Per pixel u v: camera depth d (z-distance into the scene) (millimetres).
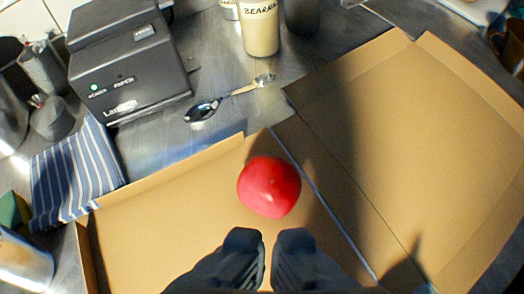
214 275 92
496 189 179
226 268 98
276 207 234
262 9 376
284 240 109
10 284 236
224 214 290
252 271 105
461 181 209
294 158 310
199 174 333
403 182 242
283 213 239
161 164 363
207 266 103
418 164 246
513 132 201
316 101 352
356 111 321
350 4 464
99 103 383
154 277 262
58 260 303
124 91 380
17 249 245
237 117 378
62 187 374
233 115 382
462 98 268
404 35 371
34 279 256
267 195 235
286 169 245
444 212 200
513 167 179
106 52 359
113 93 378
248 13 387
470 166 213
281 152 319
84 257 276
